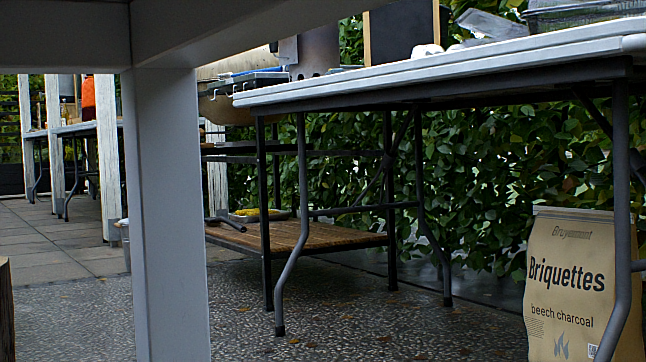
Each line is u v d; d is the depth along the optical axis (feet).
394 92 5.139
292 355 6.667
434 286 9.284
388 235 9.144
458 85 4.513
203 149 10.169
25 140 25.868
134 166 1.542
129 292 9.780
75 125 15.856
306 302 8.765
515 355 6.395
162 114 1.526
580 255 5.496
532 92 7.087
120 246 14.169
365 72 5.205
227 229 10.381
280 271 10.854
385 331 7.343
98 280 10.734
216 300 9.076
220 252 12.907
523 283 9.241
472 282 9.430
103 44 1.467
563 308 5.572
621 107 3.898
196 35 1.114
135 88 1.501
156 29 1.316
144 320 1.552
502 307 8.053
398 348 6.747
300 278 10.257
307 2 0.837
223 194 14.967
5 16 1.385
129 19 1.492
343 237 9.079
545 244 5.788
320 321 7.843
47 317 8.542
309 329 7.538
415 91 4.916
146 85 1.509
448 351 6.592
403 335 7.171
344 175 11.611
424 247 9.737
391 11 6.343
